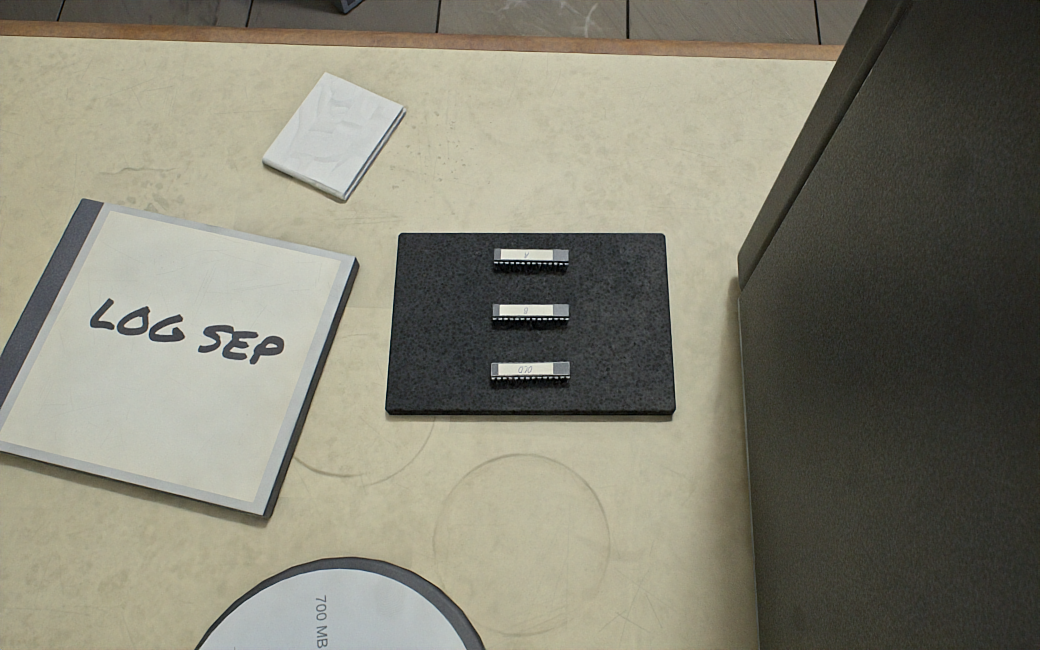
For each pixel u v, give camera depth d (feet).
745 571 1.079
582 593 1.068
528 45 1.408
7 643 1.043
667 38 4.509
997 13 0.500
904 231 0.623
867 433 0.681
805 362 0.855
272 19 4.550
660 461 1.135
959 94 0.544
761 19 4.562
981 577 0.496
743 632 1.051
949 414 0.543
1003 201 0.486
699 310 1.222
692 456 1.138
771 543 0.960
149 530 1.097
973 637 0.503
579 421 1.156
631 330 1.181
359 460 1.134
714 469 1.131
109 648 1.041
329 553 1.086
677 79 1.383
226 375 1.143
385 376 1.181
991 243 0.498
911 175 0.614
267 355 1.155
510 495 1.116
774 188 1.000
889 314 0.645
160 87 1.373
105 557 1.083
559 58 1.399
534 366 1.130
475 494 1.117
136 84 1.375
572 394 1.144
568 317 1.161
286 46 1.407
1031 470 0.448
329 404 1.164
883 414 0.650
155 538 1.093
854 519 0.704
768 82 1.381
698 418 1.158
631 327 1.183
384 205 1.288
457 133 1.340
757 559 1.021
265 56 1.398
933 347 0.569
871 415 0.674
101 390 1.134
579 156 1.324
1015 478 0.463
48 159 1.318
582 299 1.199
